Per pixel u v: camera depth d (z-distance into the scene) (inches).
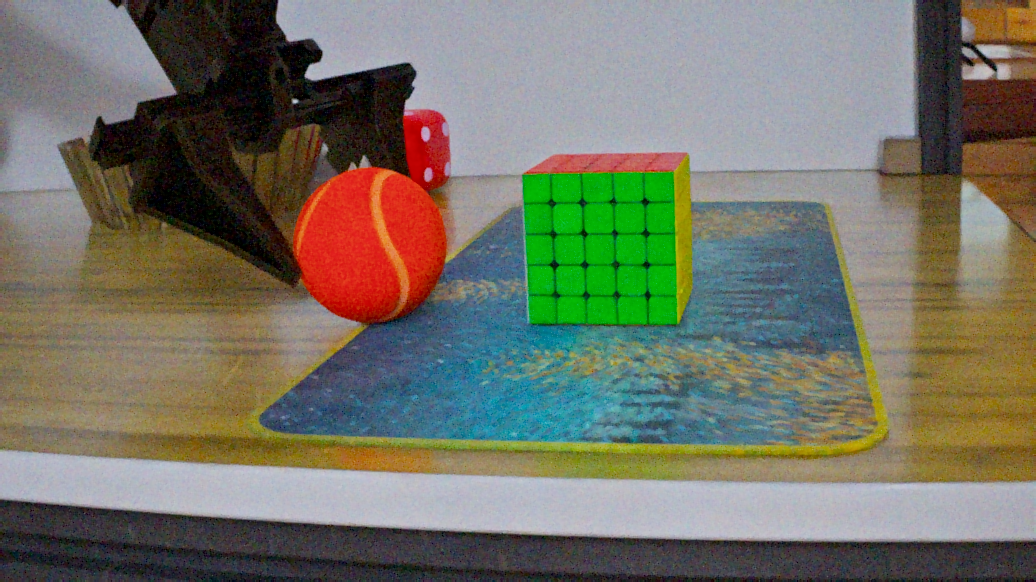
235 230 20.60
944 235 25.63
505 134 38.18
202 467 14.45
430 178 34.90
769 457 13.65
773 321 19.24
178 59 21.46
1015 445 13.37
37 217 35.68
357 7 38.32
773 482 12.99
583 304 19.49
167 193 20.88
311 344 19.60
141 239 30.54
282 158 32.51
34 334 21.16
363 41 38.52
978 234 25.55
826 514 12.88
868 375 16.18
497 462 14.03
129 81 40.59
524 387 16.60
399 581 15.08
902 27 34.83
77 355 19.60
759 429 14.41
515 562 14.23
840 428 14.24
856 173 35.39
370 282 19.38
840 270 22.56
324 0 38.51
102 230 32.38
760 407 15.20
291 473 14.18
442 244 20.15
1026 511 12.38
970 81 44.47
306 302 22.57
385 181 19.77
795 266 23.11
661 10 36.31
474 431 14.95
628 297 19.28
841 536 12.90
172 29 21.52
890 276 22.10
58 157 41.82
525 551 14.17
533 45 37.38
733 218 28.57
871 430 14.09
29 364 19.17
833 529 12.90
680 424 14.77
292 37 39.00
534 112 37.83
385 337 19.58
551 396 16.15
